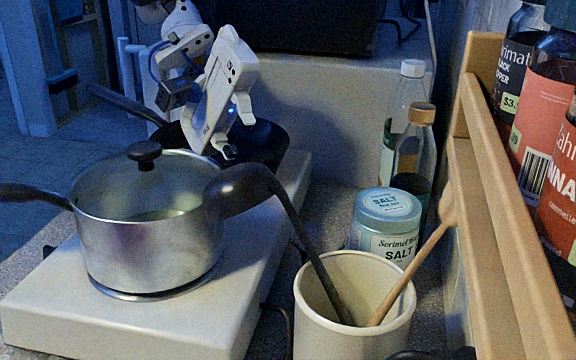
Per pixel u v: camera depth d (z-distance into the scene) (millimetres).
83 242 525
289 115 931
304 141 948
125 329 500
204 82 728
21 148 3128
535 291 115
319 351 440
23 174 2829
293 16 871
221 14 897
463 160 266
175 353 499
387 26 1169
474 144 212
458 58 903
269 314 623
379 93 874
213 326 501
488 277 181
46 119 3254
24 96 3184
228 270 579
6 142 3202
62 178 2797
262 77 908
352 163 947
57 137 3282
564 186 142
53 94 3199
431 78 843
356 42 867
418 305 643
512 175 165
